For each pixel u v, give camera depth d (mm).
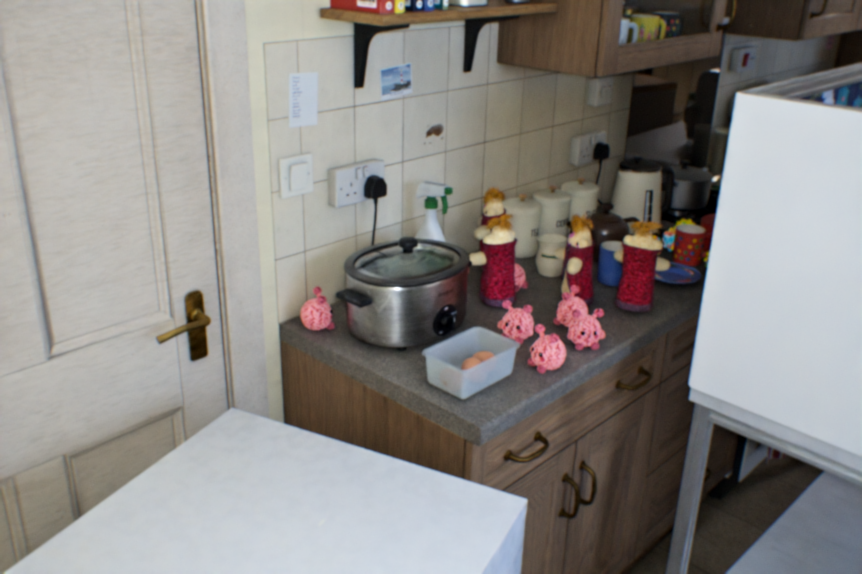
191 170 1618
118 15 1442
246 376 1844
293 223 1833
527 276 2183
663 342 2032
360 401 1751
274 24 1658
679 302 2054
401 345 1767
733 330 1639
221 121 1617
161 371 1701
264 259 1810
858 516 2389
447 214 2204
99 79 1450
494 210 2133
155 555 1241
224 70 1586
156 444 1760
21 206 1406
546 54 2060
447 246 1913
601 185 2727
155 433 1750
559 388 1682
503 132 2276
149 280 1635
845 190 1422
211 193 1668
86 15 1403
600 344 1834
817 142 1434
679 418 2253
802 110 1437
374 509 1351
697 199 2672
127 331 1622
